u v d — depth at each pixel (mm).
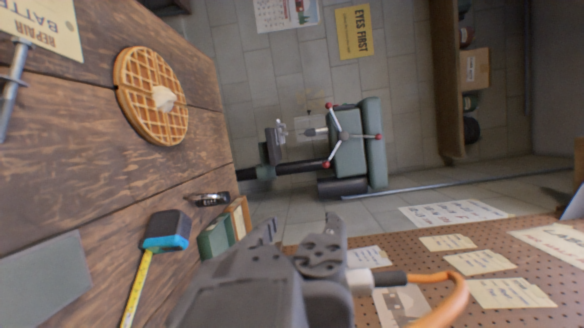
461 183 1250
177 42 548
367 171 1205
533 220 756
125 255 318
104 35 337
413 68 1619
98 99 312
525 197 975
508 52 1582
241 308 54
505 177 1237
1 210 200
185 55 579
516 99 1626
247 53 1644
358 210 1116
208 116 667
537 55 1539
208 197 476
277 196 1597
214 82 754
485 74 1398
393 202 1150
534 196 971
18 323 188
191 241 485
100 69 321
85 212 272
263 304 54
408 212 1002
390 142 1701
